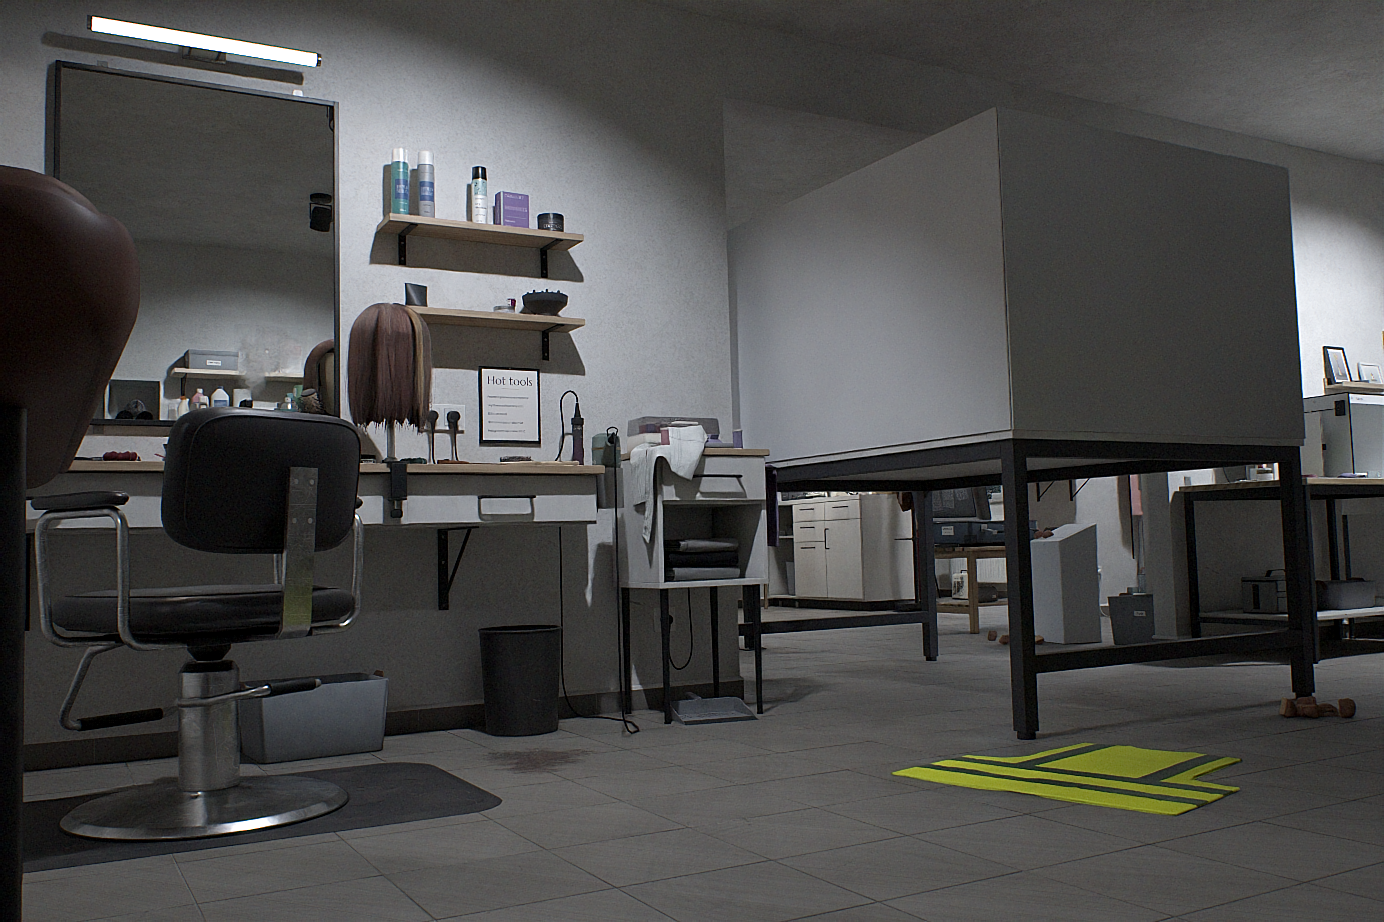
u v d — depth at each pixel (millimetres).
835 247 4009
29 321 260
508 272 3979
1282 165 6058
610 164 4195
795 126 5648
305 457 2518
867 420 3848
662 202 4285
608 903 1863
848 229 3948
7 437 298
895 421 3726
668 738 3459
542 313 3910
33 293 258
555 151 4096
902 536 9667
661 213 4280
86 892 1998
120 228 283
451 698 3776
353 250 3734
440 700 3759
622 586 3975
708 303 4346
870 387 3837
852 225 3929
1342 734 3197
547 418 4007
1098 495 8195
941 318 3546
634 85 4266
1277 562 5797
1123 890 1855
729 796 2636
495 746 3399
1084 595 6165
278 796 2559
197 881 2052
